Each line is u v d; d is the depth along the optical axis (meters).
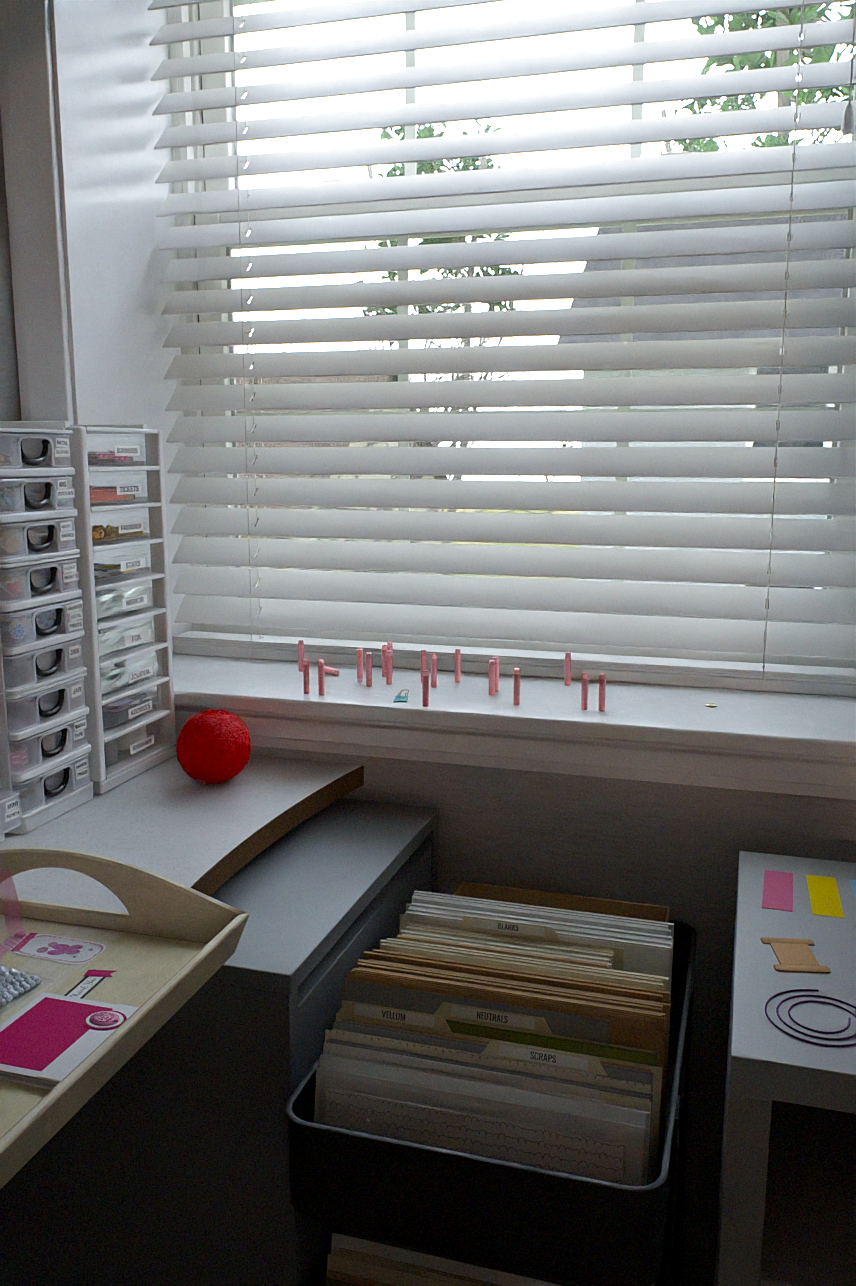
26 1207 0.975
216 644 1.521
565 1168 0.767
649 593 1.355
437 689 1.316
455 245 1.359
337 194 1.374
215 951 0.747
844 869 1.009
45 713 1.068
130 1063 0.909
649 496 1.328
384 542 1.462
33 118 1.242
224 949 0.767
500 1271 0.855
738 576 1.304
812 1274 0.725
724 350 1.275
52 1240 0.973
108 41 1.328
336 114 1.372
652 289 1.274
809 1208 0.789
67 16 1.249
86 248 1.309
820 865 1.019
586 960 0.943
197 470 1.491
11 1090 0.610
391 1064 0.829
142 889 0.814
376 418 1.429
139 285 1.424
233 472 1.473
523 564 1.387
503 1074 0.805
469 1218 0.758
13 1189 0.976
